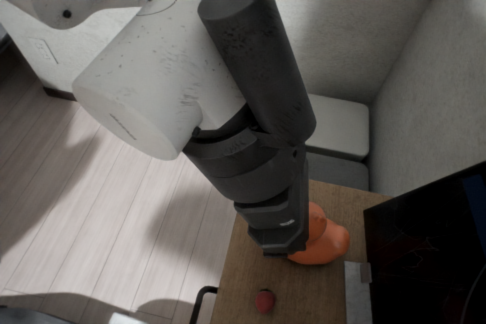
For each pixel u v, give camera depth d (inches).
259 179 9.17
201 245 48.20
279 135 7.58
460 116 23.48
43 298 43.53
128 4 9.07
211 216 50.74
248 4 5.15
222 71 6.98
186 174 54.63
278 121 7.17
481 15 23.66
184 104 6.32
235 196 10.01
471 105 22.45
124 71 5.84
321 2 36.03
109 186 52.86
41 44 51.19
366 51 39.91
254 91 6.53
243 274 15.96
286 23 39.12
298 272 16.11
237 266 16.16
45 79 59.07
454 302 11.12
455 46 26.31
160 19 6.36
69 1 7.86
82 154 55.97
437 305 11.59
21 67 66.70
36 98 62.39
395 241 14.11
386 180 35.01
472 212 11.58
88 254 46.84
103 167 54.74
